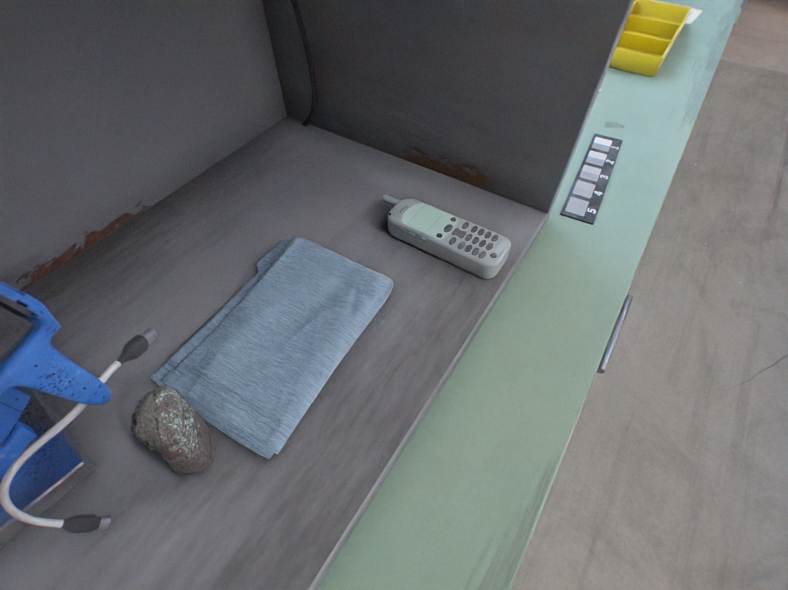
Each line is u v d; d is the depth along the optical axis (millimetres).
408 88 468
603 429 1209
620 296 429
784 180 1891
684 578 989
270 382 337
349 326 363
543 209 476
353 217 478
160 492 302
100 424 333
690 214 1762
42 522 256
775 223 1721
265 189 512
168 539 283
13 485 289
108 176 437
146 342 261
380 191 506
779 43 2764
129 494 301
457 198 496
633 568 1003
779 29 2901
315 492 300
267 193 507
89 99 392
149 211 490
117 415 337
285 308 381
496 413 355
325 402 342
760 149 2039
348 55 483
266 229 468
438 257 438
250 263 437
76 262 441
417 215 443
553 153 425
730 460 1152
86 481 307
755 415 1228
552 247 473
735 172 1932
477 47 396
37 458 300
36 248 409
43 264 421
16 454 296
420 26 413
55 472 294
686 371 1318
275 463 313
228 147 550
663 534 1045
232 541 282
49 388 199
